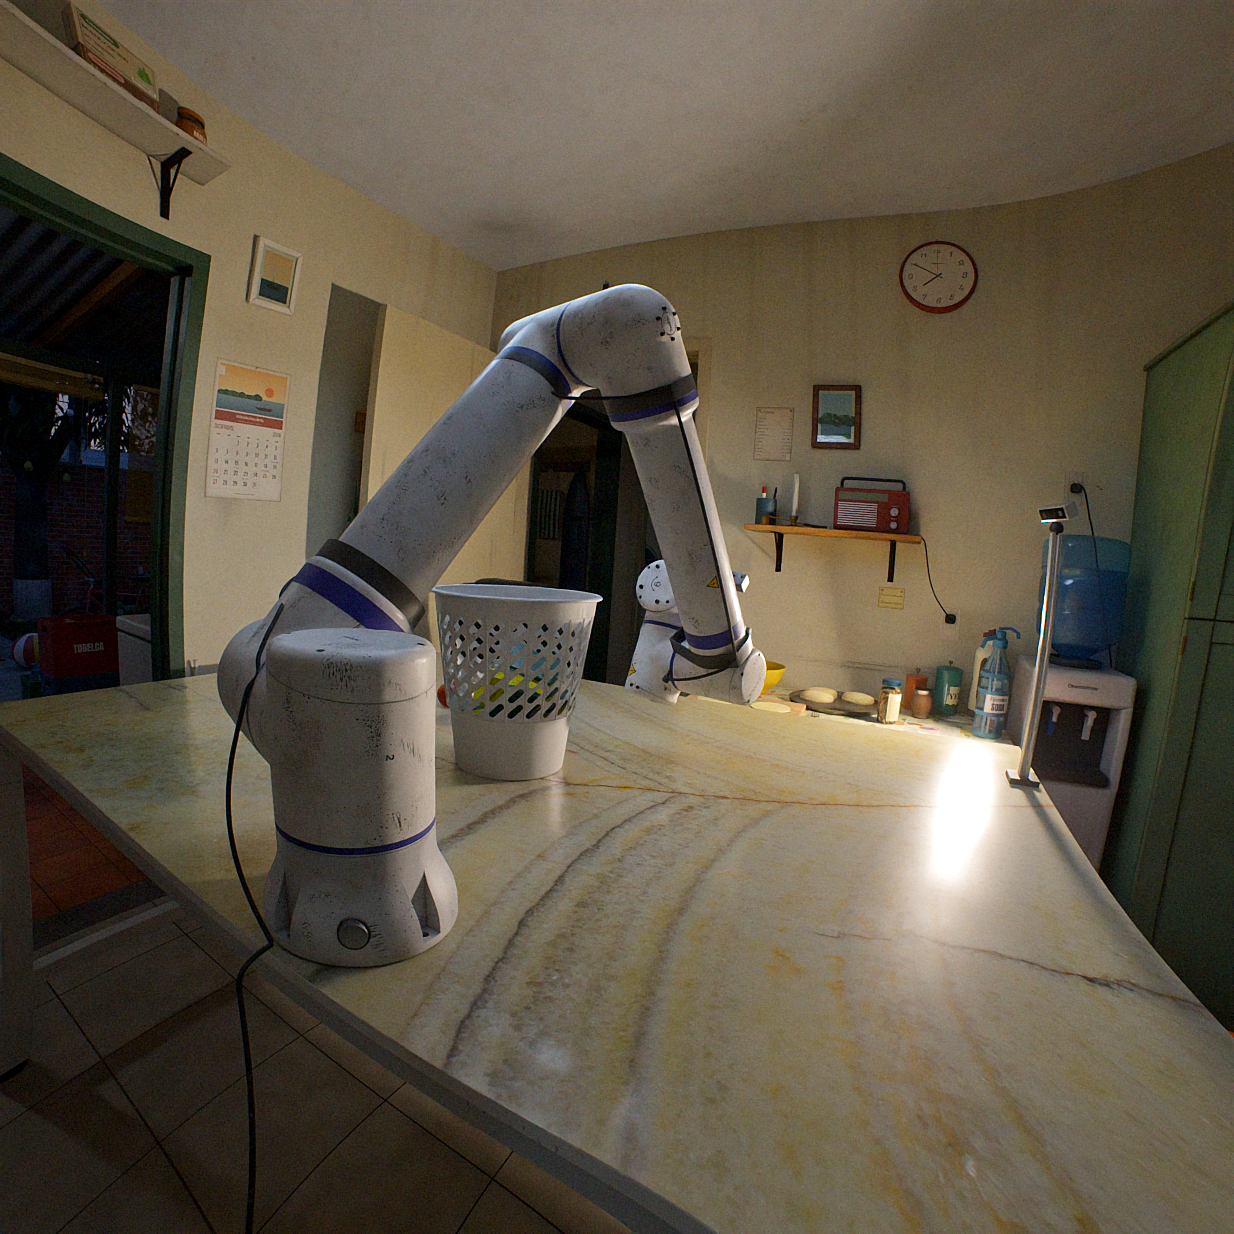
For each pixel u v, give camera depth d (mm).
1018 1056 389
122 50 1275
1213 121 1446
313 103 1530
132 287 2698
